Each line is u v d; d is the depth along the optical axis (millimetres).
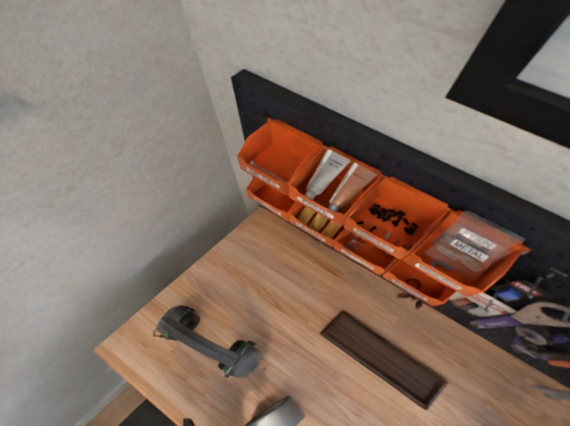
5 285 629
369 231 530
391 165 479
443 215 467
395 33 344
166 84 584
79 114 503
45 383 1022
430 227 486
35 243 612
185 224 983
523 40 262
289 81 503
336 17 369
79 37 430
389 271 583
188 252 1134
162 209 841
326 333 829
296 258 940
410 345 832
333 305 880
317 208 534
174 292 903
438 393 764
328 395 787
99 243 749
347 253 629
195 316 800
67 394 1208
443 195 466
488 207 434
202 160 822
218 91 651
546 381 791
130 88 536
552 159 358
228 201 1090
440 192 465
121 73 507
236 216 1227
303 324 860
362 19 353
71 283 774
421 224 535
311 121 504
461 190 437
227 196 1060
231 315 873
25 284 666
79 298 841
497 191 430
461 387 789
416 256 469
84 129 526
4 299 652
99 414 1608
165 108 620
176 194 841
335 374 806
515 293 523
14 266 613
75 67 452
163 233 925
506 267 436
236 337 848
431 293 608
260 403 782
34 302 724
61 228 634
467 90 323
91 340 1052
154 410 1606
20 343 788
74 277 767
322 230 668
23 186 516
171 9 496
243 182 1013
